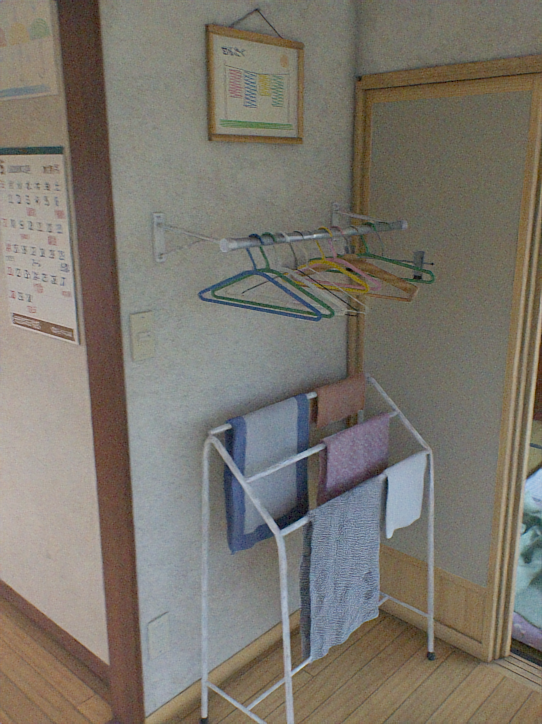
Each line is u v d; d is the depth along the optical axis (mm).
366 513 1925
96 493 2050
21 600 2563
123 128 1600
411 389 2292
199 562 2055
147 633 1950
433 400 2243
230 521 1917
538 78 1829
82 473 2083
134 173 1643
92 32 1497
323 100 2092
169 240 1755
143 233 1693
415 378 2273
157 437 1845
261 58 1866
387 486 2046
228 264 1922
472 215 2027
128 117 1604
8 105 1941
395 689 2194
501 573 2240
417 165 2114
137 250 1689
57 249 1912
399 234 2205
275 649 2372
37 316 2061
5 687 2213
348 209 2280
